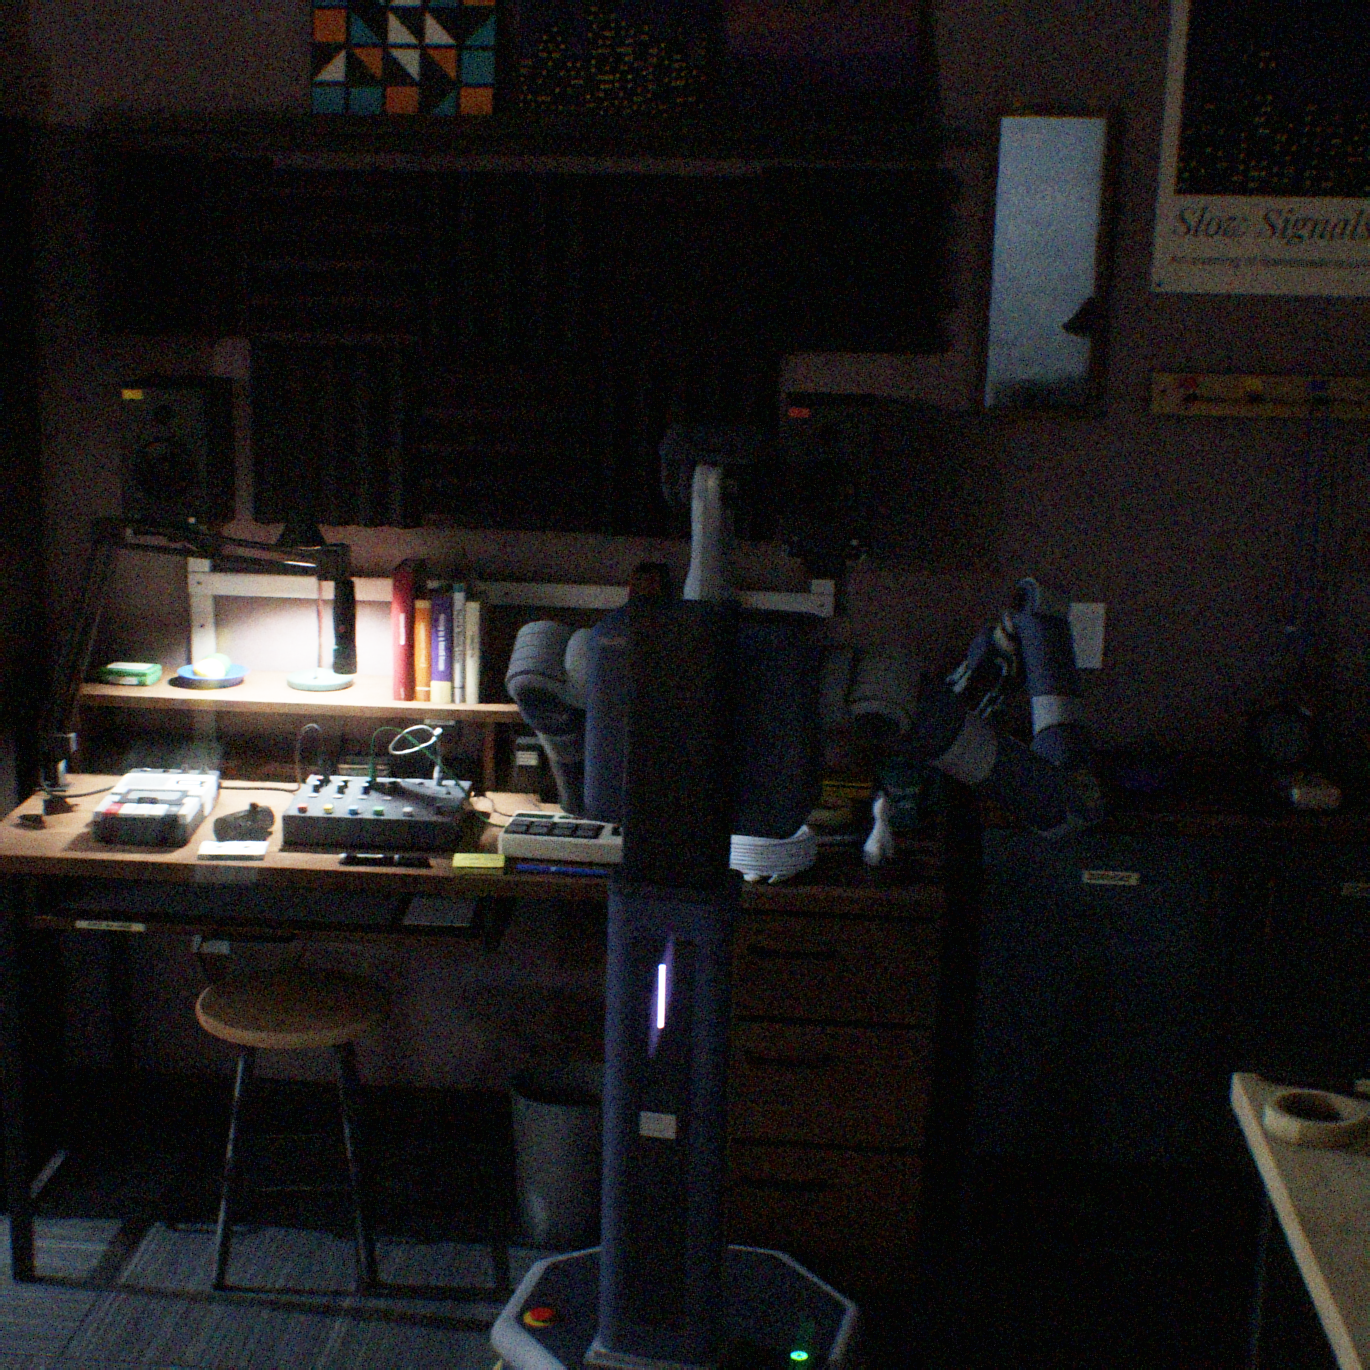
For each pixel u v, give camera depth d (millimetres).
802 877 3643
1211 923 3765
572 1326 3270
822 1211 3716
